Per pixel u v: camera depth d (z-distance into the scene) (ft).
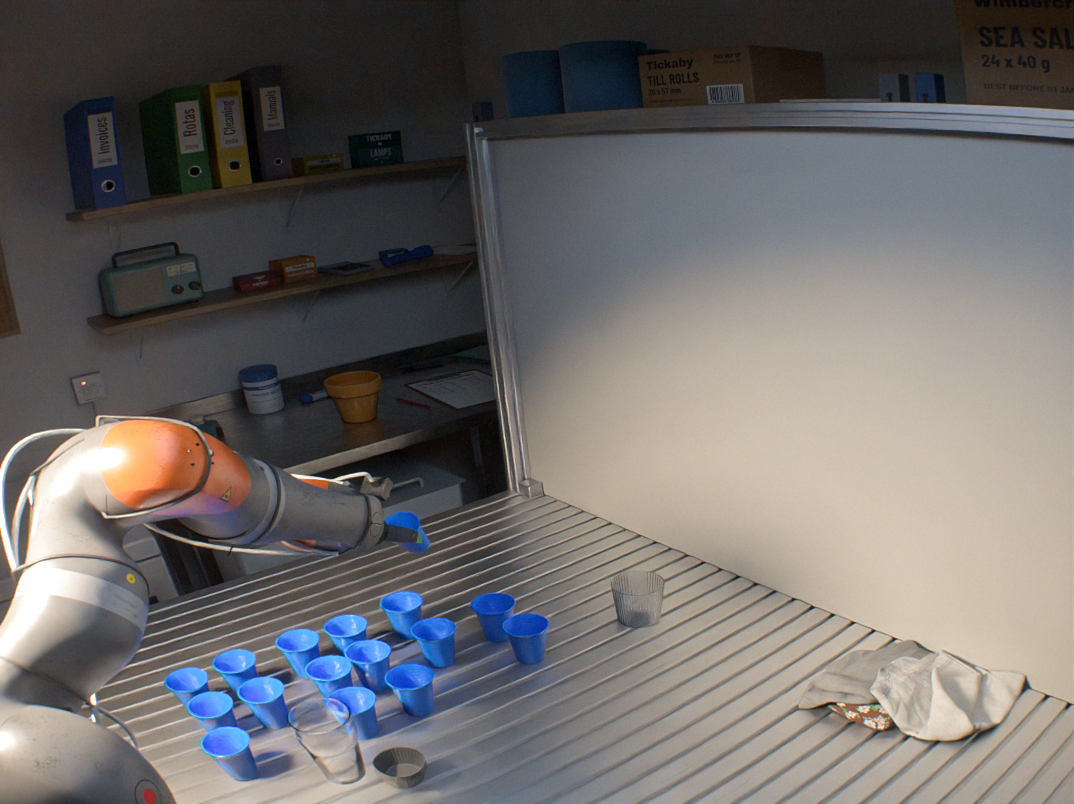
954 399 3.481
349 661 3.939
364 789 3.297
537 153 5.087
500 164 5.408
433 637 4.342
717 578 4.972
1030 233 2.927
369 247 8.206
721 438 4.728
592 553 5.408
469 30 7.916
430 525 5.981
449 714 3.852
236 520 3.112
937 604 3.860
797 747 3.387
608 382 5.335
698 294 4.494
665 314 4.741
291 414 7.441
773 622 4.442
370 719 3.608
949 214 3.191
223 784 3.286
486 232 5.566
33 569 2.266
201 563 6.073
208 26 6.461
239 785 3.287
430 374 8.372
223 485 2.837
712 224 4.240
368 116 7.747
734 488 4.775
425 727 3.753
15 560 2.324
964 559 3.665
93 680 2.229
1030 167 2.813
